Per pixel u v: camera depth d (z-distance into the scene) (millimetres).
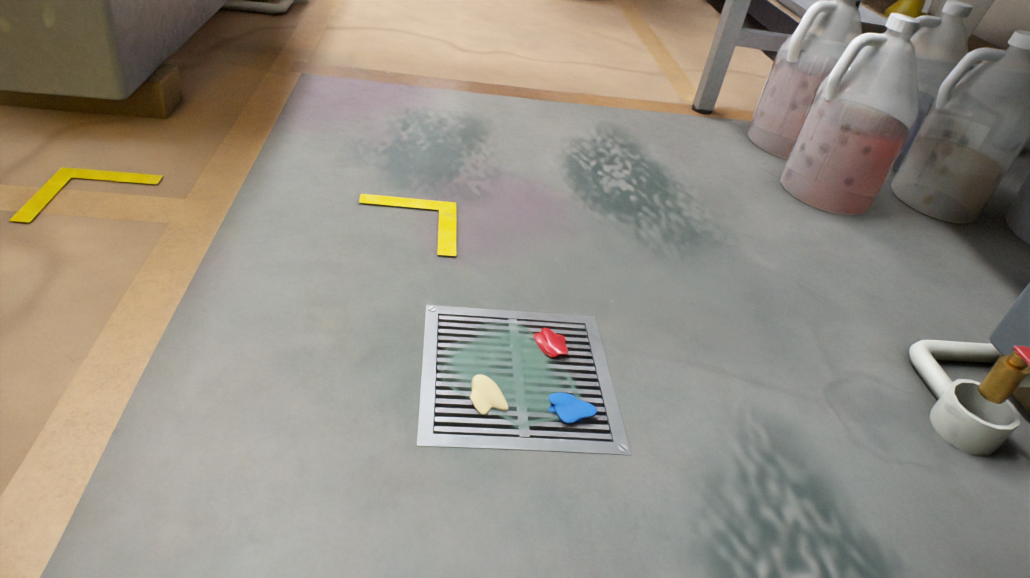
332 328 695
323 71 1258
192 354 640
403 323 717
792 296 864
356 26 1501
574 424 634
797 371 744
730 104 1427
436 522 531
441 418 617
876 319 848
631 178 1079
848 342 801
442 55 1428
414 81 1284
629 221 965
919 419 707
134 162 905
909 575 549
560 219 943
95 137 946
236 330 674
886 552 565
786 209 1063
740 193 1087
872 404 717
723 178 1125
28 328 635
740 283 872
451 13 1690
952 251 1029
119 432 557
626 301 805
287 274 757
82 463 527
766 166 1189
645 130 1250
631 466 604
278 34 1389
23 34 851
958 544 581
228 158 948
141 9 936
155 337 650
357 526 519
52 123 963
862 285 910
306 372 641
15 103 986
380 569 494
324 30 1449
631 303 804
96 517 493
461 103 1233
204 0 1192
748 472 617
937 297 912
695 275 873
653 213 994
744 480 609
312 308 716
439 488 557
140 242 767
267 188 899
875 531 582
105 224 785
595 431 635
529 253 861
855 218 1071
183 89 1112
